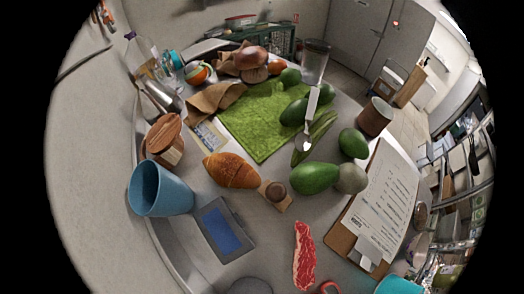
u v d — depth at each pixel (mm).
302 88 355
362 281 133
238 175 206
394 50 1078
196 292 103
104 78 113
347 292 127
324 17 1546
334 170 184
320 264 168
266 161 259
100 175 82
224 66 364
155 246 127
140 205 125
